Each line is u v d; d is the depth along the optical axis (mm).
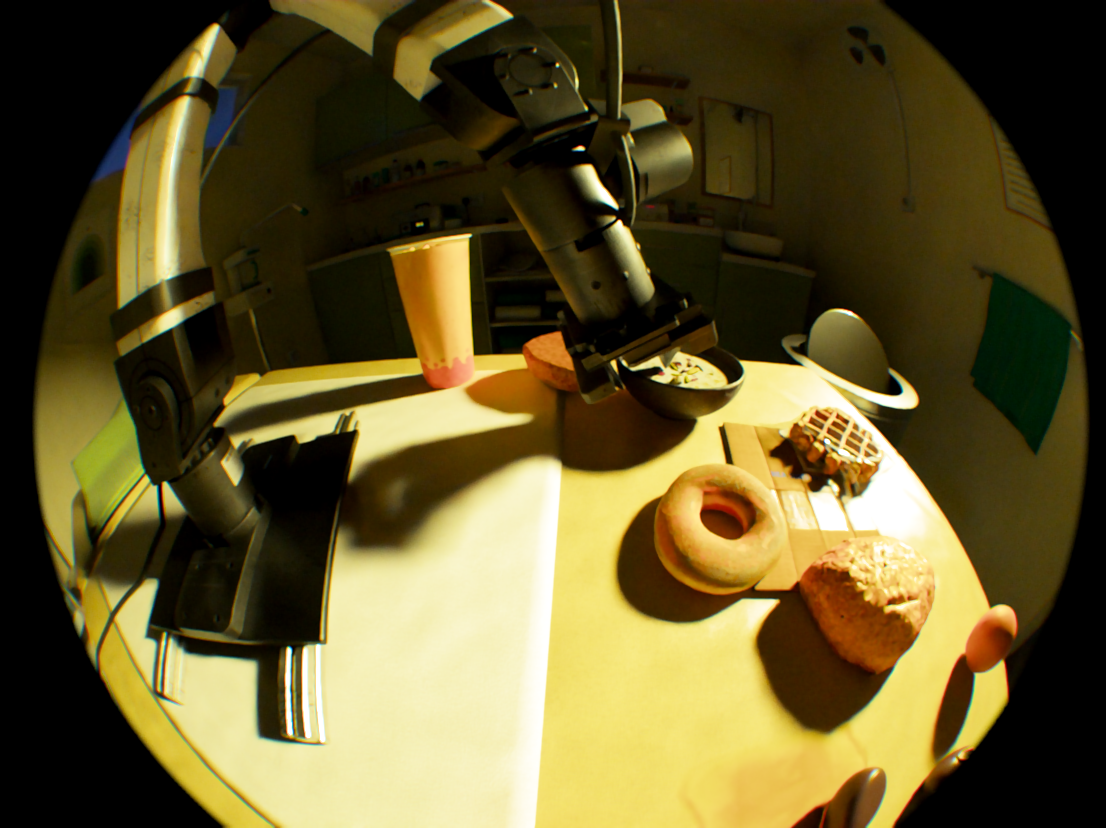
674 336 189
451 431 299
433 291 300
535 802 68
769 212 1575
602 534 200
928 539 139
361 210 1750
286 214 1209
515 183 144
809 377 389
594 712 109
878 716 58
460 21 64
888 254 917
